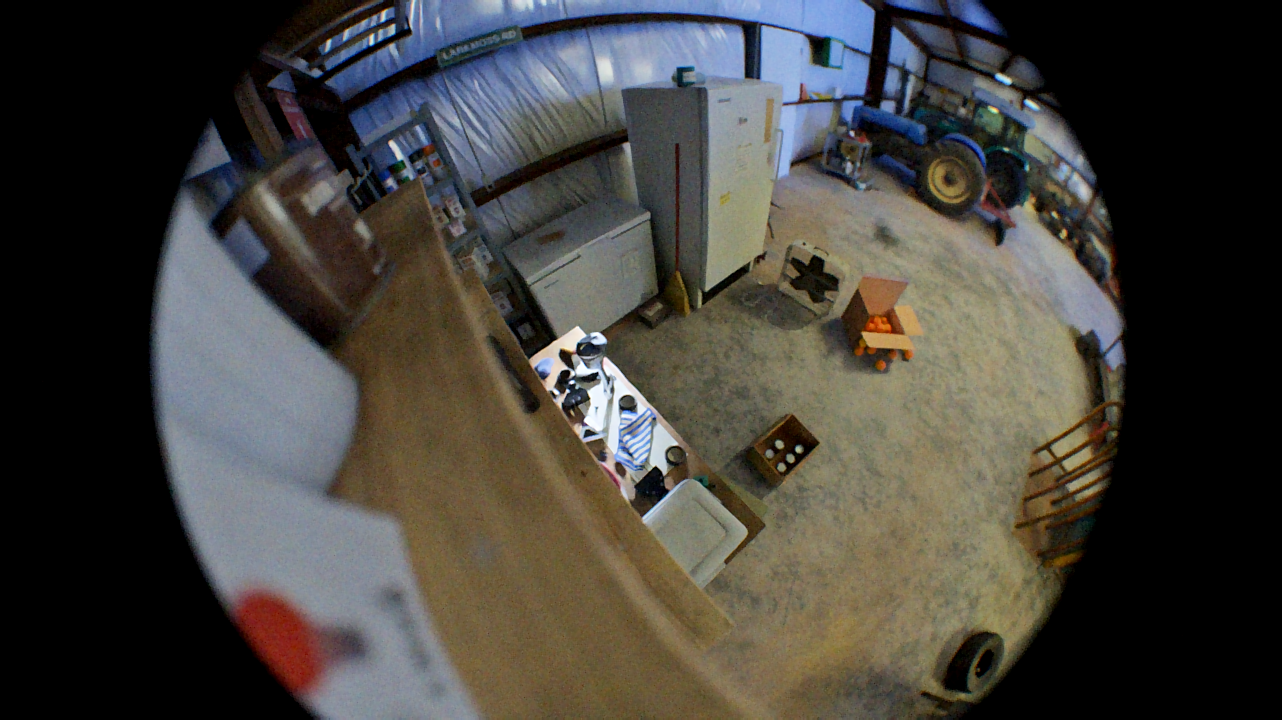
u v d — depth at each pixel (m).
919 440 1.523
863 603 1.061
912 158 3.298
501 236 2.238
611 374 1.126
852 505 1.414
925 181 3.037
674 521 0.631
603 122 2.131
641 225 1.987
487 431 0.131
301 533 0.051
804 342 2.143
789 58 2.387
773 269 2.670
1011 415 1.359
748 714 0.052
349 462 0.127
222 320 0.056
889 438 1.590
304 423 0.104
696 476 0.852
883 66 3.356
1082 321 1.445
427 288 0.216
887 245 2.737
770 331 2.249
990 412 1.448
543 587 0.089
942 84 5.351
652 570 0.333
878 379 1.852
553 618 0.082
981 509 1.098
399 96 1.109
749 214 1.939
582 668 0.070
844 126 3.269
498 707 0.058
